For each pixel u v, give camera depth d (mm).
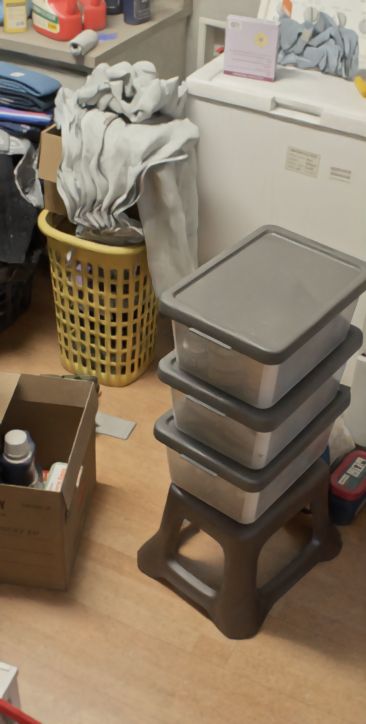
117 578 2369
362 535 2524
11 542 2232
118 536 2482
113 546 2453
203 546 2469
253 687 2132
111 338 2841
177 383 1995
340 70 2682
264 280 2000
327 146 2565
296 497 2230
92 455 2511
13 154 2768
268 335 1844
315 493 2291
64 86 2919
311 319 1878
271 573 2407
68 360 2985
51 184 2706
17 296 3152
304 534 2519
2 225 2736
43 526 2182
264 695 2116
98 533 2486
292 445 2095
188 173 2608
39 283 3414
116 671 2149
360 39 2879
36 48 2851
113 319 2925
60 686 2108
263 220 2793
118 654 2187
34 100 2792
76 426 2516
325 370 2035
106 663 2165
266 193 2737
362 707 2098
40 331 3183
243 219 2823
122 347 2994
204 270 2003
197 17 3276
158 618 2277
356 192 2601
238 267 2036
